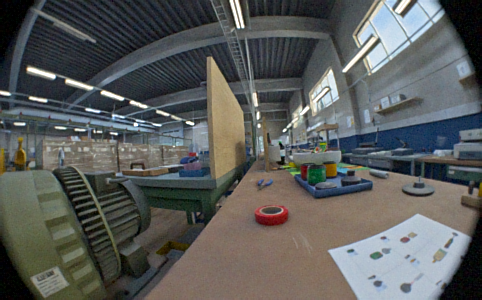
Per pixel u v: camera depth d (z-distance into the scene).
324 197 0.357
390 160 1.383
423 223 0.089
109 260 0.230
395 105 1.550
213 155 0.565
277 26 3.449
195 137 16.043
